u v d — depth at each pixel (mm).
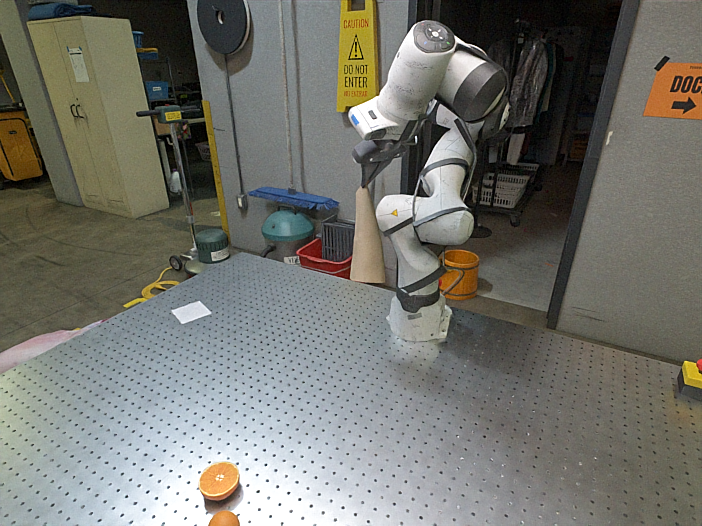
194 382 1024
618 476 780
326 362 1086
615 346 2358
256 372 1054
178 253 3591
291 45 2641
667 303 2154
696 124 1819
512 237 3824
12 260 3502
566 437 861
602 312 2336
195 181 5790
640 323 2259
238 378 1035
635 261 2151
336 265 2499
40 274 3260
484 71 693
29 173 5463
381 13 2292
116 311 2756
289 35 2621
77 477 791
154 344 1165
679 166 1906
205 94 3164
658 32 1763
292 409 940
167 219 4383
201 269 3060
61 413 938
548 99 4196
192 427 897
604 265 2233
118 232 4059
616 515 713
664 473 784
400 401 958
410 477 783
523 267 3268
